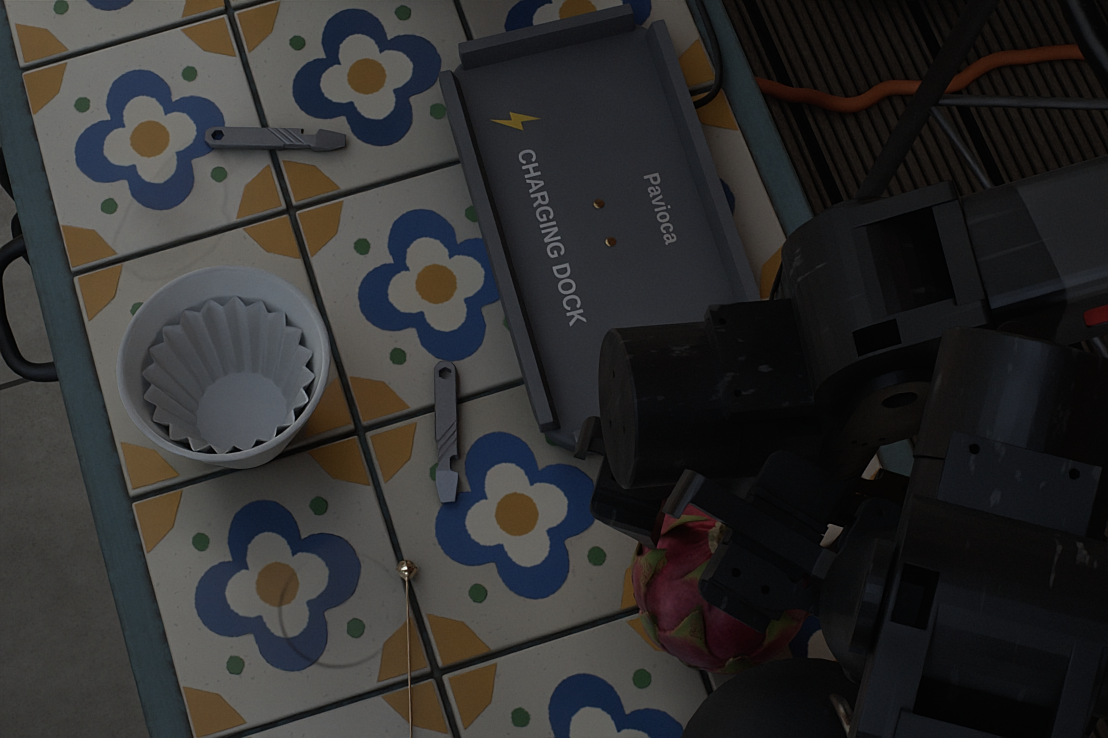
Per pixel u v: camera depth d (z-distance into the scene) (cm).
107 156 126.5
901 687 59.5
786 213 124.7
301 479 117.8
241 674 113.2
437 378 119.6
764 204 124.6
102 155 126.6
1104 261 78.4
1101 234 78.8
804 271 82.1
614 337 86.8
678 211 122.8
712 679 112.7
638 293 120.7
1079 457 67.2
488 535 116.2
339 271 123.1
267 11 130.7
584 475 117.6
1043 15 227.0
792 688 90.9
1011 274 79.3
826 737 89.8
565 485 117.3
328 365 112.2
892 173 195.7
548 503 116.9
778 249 123.2
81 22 130.6
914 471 69.7
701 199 123.1
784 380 84.7
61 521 204.5
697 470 86.2
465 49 126.2
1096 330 81.3
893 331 80.3
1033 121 221.5
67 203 125.3
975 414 67.7
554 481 117.5
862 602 61.5
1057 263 78.9
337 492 117.4
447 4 130.7
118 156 126.5
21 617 200.5
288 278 123.0
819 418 85.2
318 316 113.3
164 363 115.8
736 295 120.2
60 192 125.6
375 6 130.8
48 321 122.6
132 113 127.8
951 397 68.6
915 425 83.8
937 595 59.9
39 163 126.9
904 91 222.0
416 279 122.8
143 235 124.3
